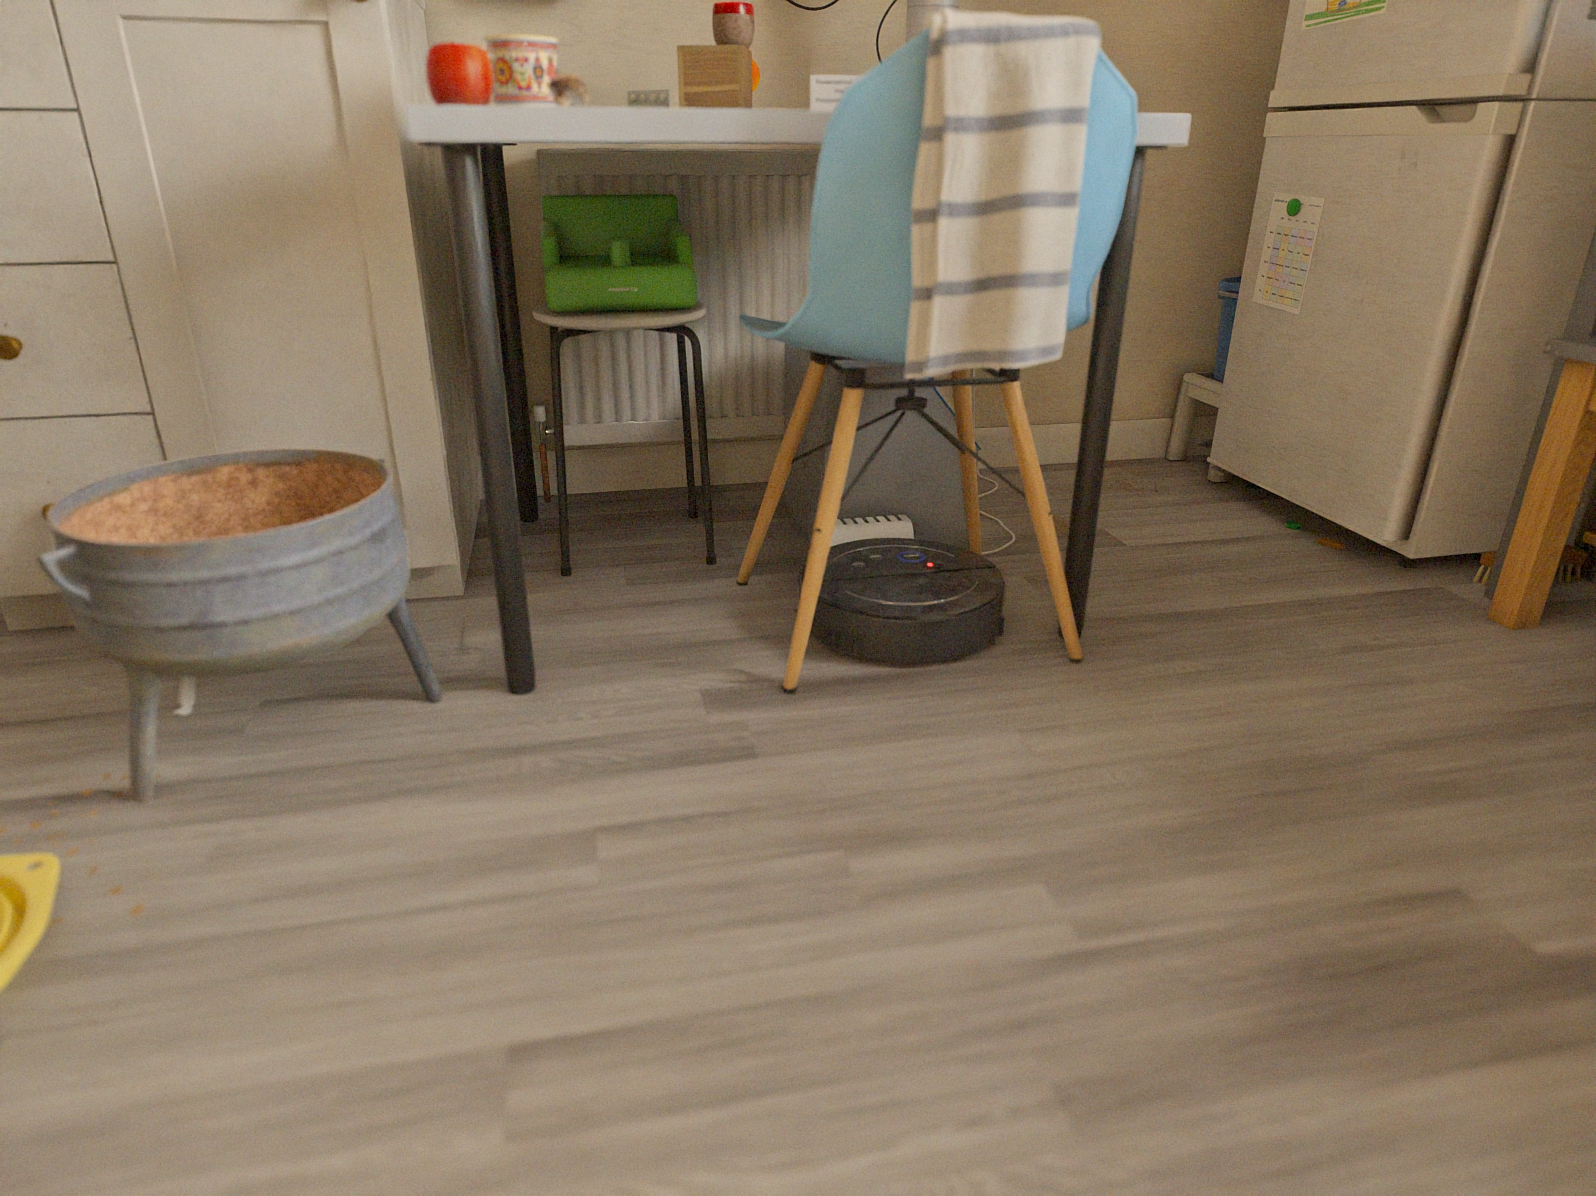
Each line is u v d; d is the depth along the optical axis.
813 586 1.411
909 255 1.205
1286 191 1.976
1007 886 1.063
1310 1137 0.794
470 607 1.698
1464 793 1.220
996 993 0.928
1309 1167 0.771
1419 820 1.170
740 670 1.498
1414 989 0.935
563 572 1.818
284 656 1.182
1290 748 1.310
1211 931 1.003
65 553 1.094
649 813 1.177
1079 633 1.594
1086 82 1.104
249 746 1.304
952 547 1.713
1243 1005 0.917
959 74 1.070
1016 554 1.930
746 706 1.402
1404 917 1.022
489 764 1.268
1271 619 1.668
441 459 1.600
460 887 1.058
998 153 1.111
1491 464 1.783
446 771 1.254
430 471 1.604
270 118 1.381
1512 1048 0.874
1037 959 0.967
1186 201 2.308
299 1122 0.803
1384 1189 0.755
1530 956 0.974
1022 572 1.848
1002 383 1.410
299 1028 0.888
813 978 0.944
